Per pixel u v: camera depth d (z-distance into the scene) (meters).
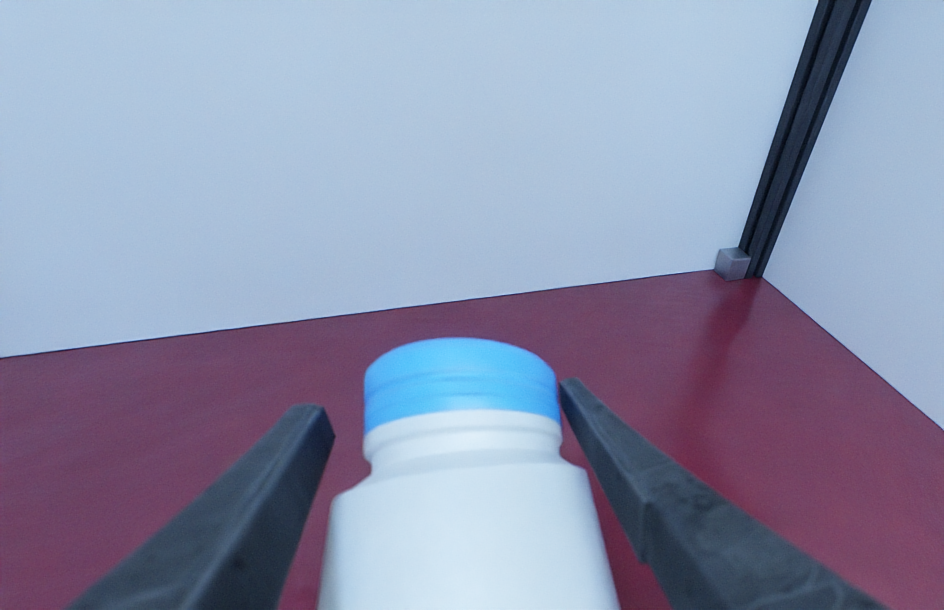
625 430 0.071
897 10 0.391
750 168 0.523
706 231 0.561
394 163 0.330
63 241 0.269
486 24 0.300
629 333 0.471
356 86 0.288
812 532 0.341
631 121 0.404
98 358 0.309
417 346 0.071
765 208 0.550
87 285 0.289
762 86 0.450
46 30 0.214
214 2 0.234
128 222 0.278
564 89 0.355
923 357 0.469
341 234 0.346
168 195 0.278
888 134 0.430
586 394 0.086
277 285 0.348
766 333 0.534
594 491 0.323
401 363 0.069
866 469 0.405
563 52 0.336
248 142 0.280
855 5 0.407
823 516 0.355
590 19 0.329
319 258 0.350
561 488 0.072
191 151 0.270
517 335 0.427
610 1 0.328
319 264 0.353
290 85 0.272
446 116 0.326
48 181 0.249
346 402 0.329
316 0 0.253
